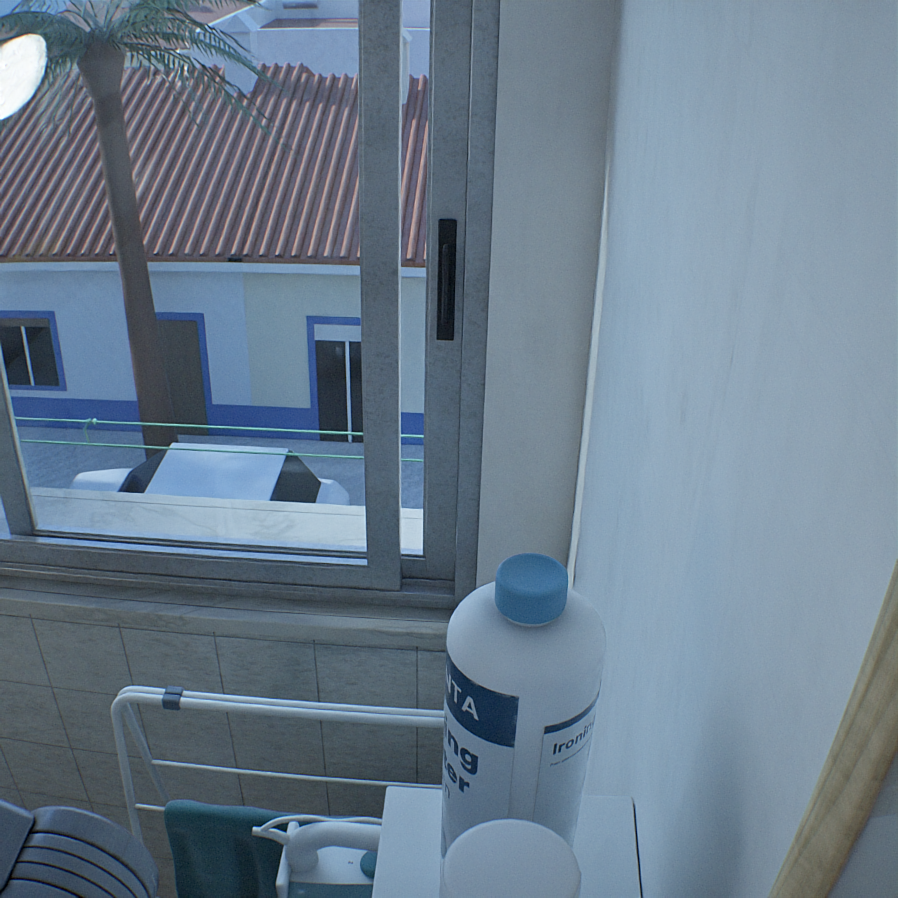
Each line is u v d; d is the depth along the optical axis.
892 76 0.262
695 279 0.562
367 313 1.227
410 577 1.472
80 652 1.501
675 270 0.627
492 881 0.366
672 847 0.522
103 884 0.507
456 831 0.521
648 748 0.629
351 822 1.057
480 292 1.199
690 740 0.506
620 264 0.913
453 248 1.207
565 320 1.179
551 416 1.246
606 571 0.916
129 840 0.543
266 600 1.454
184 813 1.252
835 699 0.297
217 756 1.603
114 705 1.209
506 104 1.052
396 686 1.491
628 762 0.706
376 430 1.310
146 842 1.753
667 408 0.640
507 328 1.189
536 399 1.235
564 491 1.301
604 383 1.010
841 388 0.312
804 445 0.350
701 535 0.518
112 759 1.631
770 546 0.387
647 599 0.678
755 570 0.407
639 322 0.780
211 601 1.447
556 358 1.205
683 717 0.529
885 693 0.216
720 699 0.450
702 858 0.450
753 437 0.422
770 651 0.375
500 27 1.009
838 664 0.298
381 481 1.350
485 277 1.189
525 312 1.177
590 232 1.122
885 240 0.274
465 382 1.262
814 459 0.337
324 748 1.573
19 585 1.455
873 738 0.220
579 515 1.212
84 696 1.553
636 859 0.619
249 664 1.486
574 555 1.249
